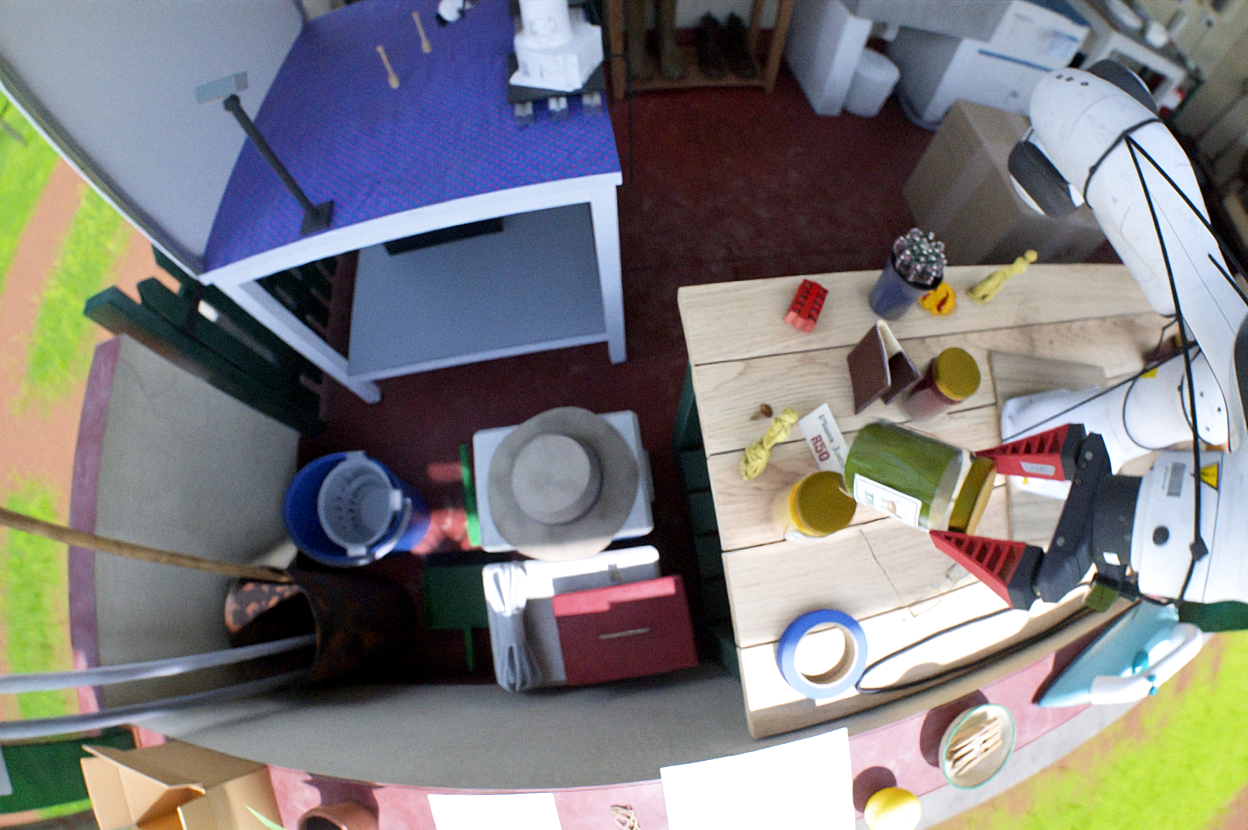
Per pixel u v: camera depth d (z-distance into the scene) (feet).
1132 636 1.360
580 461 3.166
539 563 3.351
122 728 1.311
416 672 4.027
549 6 2.176
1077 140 0.897
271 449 3.784
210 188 2.488
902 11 4.385
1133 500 0.655
